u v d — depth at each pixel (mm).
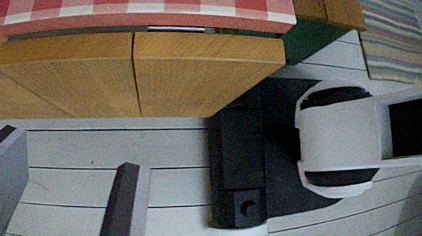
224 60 296
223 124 827
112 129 941
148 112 605
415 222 1206
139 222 53
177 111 609
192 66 311
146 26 1011
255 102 840
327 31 771
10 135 61
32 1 220
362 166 366
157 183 950
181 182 968
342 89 417
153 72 324
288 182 873
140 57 275
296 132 900
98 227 882
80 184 889
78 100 444
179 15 257
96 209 890
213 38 294
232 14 263
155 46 280
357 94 398
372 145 353
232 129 831
